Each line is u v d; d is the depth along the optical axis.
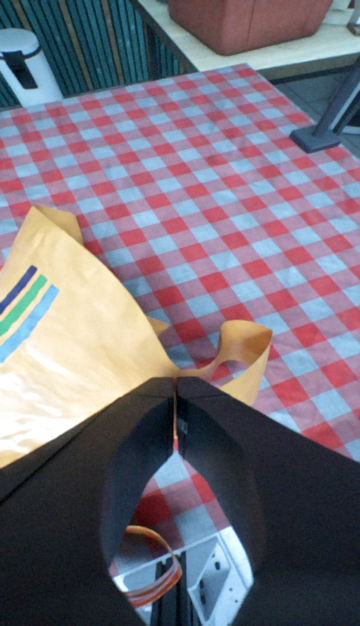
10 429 0.180
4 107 1.415
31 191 0.320
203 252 0.287
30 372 0.192
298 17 0.476
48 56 1.256
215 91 0.396
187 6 0.487
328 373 0.238
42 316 0.181
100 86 1.466
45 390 0.192
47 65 1.136
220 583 0.364
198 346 0.247
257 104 0.385
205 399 0.065
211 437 0.054
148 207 0.311
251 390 0.127
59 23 1.155
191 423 0.063
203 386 0.076
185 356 0.244
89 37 1.234
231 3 0.415
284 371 0.239
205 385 0.077
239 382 0.108
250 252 0.287
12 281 0.200
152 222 0.303
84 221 0.303
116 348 0.137
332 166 0.337
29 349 0.190
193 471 0.209
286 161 0.340
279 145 0.352
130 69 1.421
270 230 0.298
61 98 1.276
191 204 0.313
